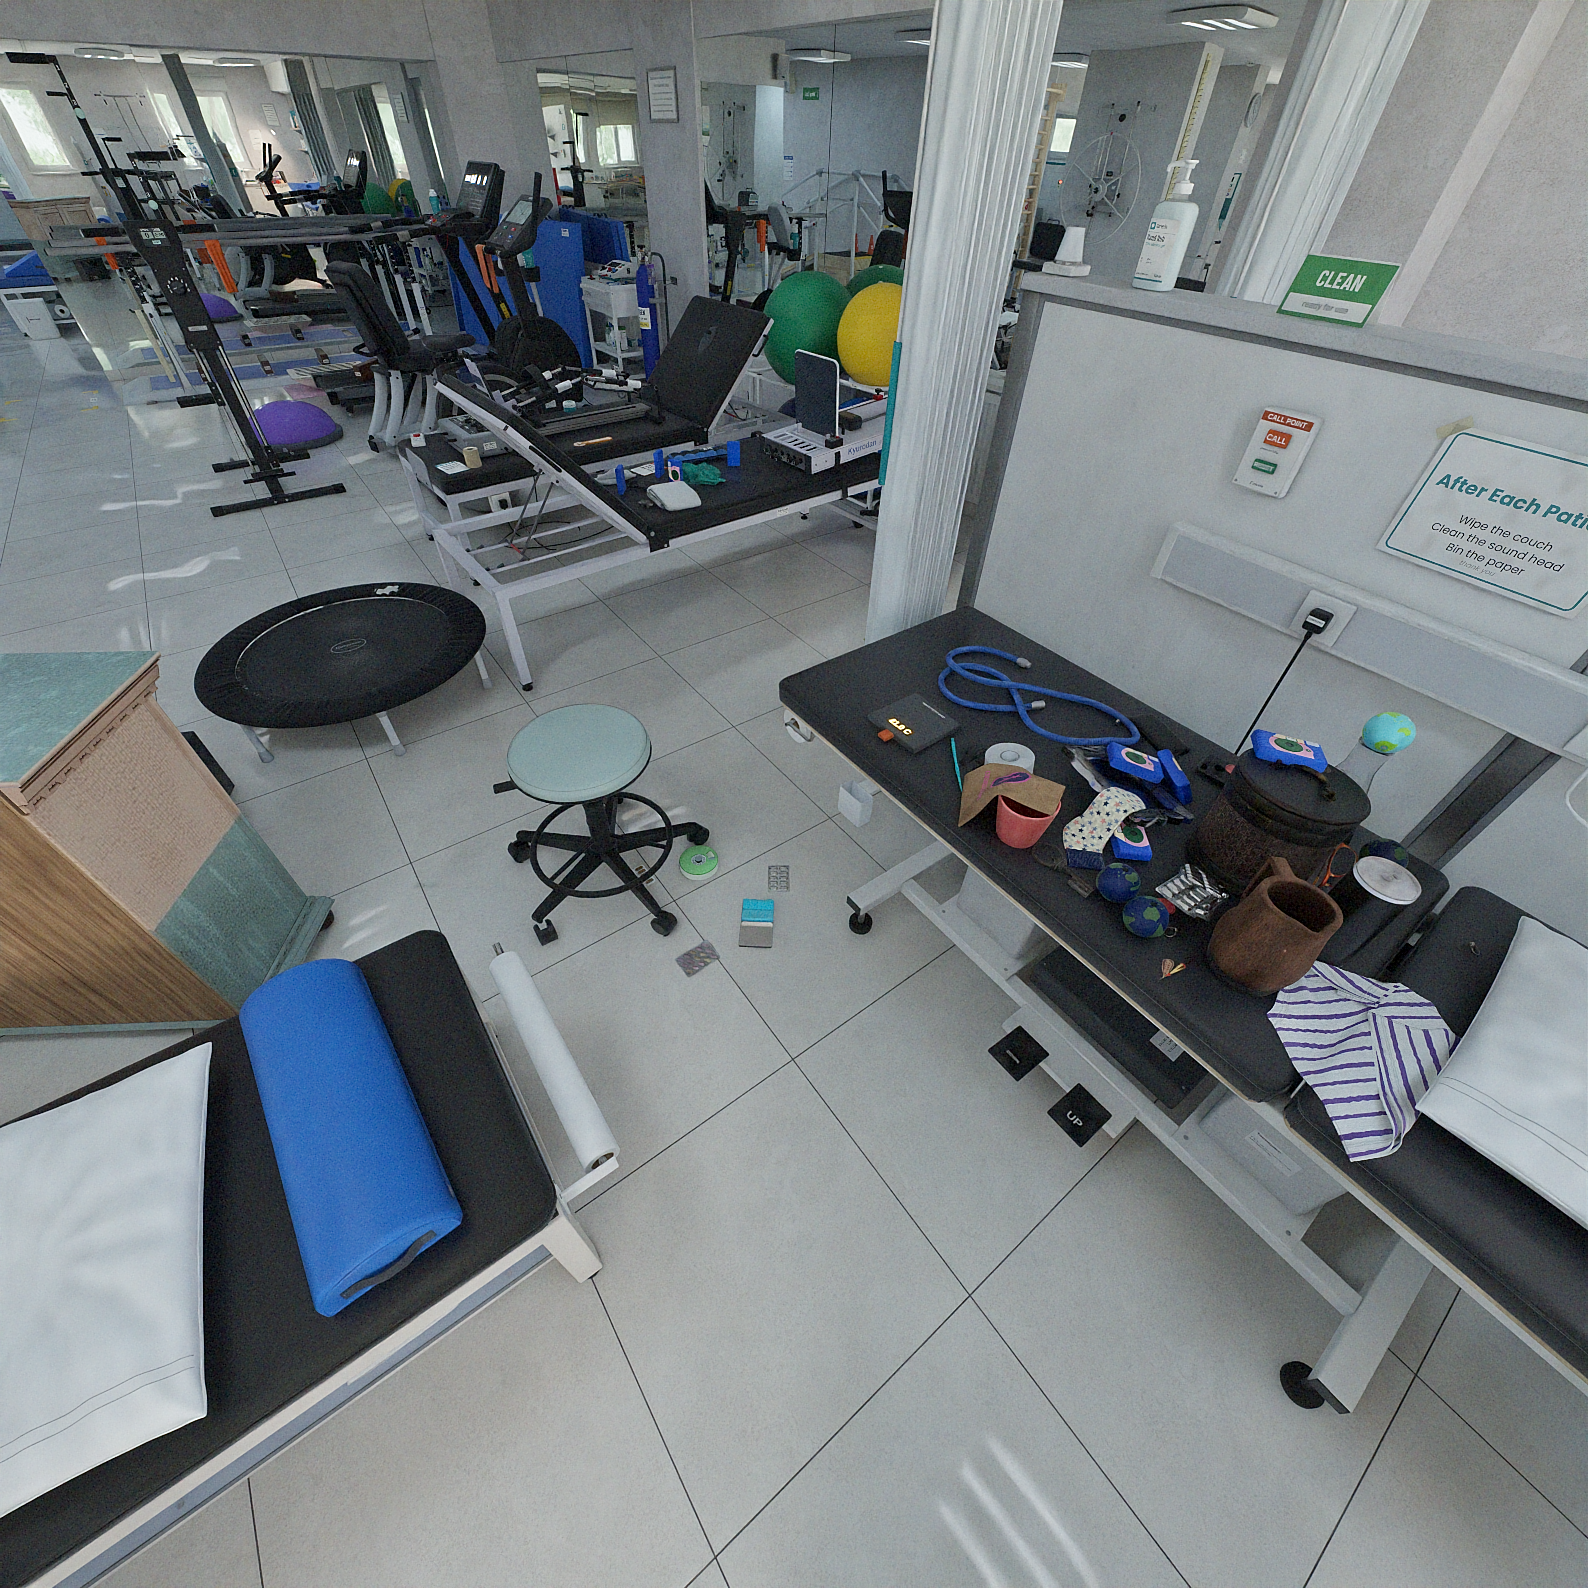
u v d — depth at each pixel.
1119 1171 1.521
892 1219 1.443
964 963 1.899
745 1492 1.142
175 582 3.346
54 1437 0.776
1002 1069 1.684
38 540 3.651
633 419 3.711
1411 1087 0.930
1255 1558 1.098
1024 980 1.865
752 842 2.204
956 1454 1.182
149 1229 0.924
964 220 1.367
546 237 5.984
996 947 1.761
